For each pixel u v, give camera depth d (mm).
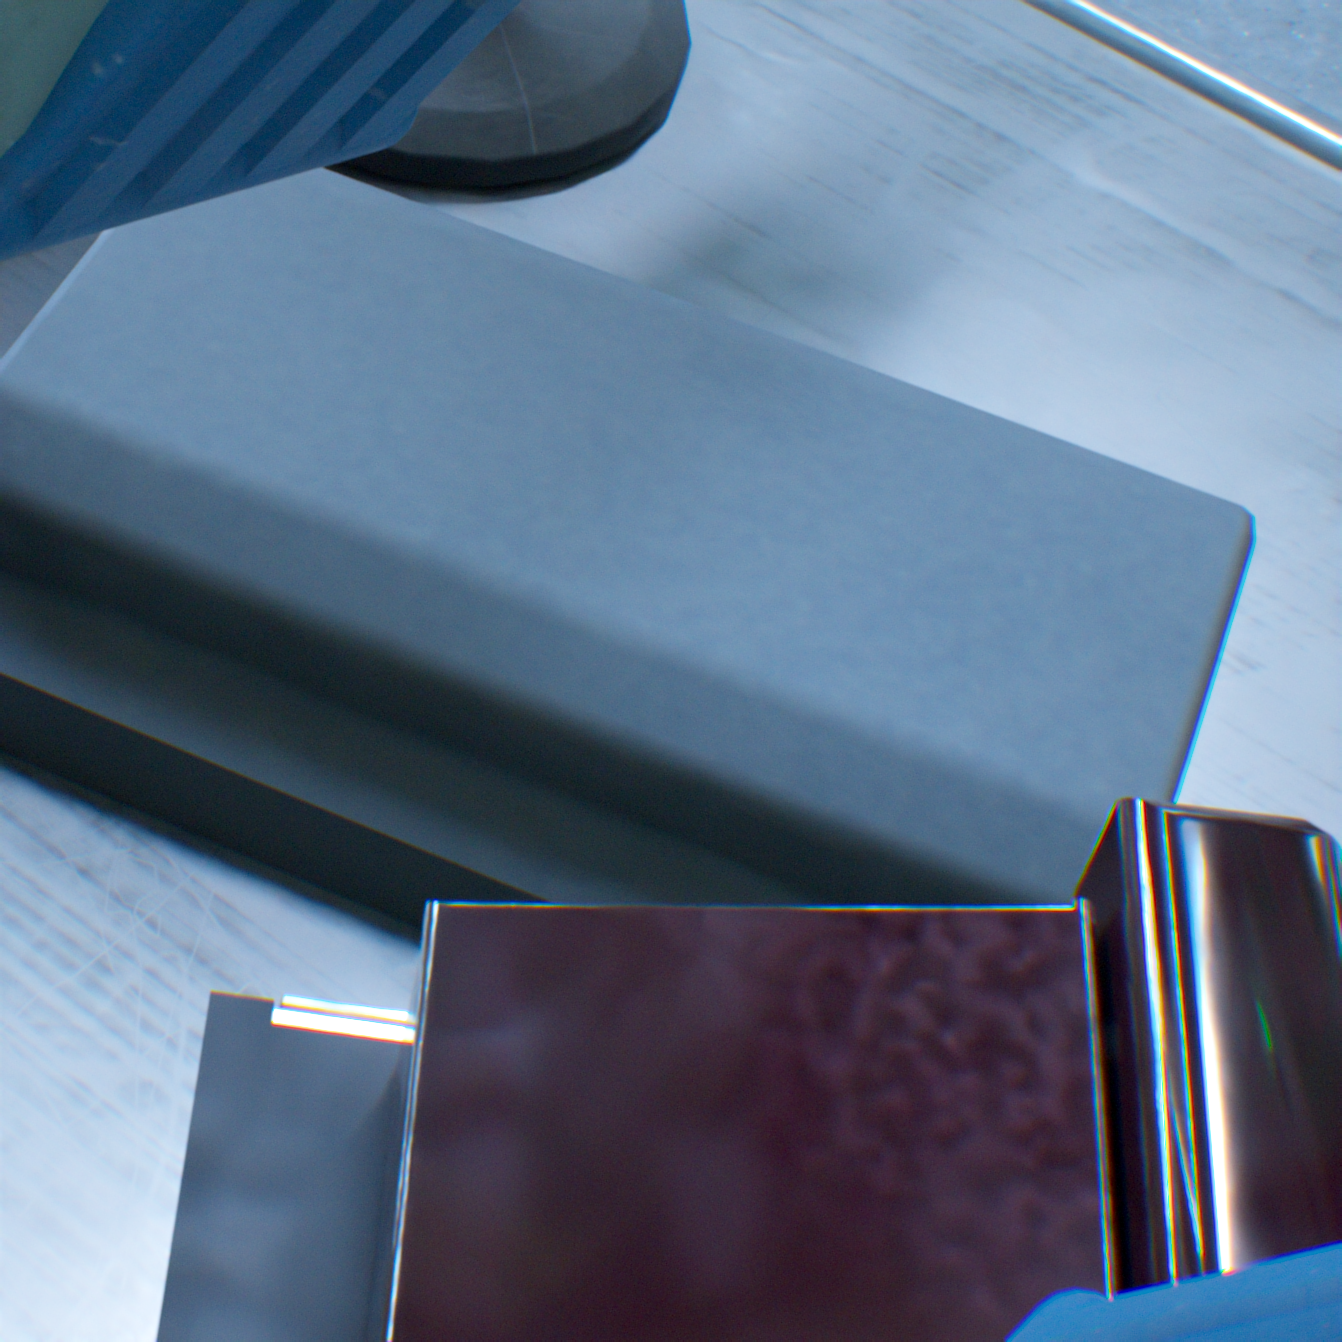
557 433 304
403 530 292
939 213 392
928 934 162
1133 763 278
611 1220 151
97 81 89
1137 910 158
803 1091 155
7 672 306
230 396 304
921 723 280
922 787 276
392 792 296
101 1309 266
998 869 273
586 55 396
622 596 288
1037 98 412
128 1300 267
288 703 300
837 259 383
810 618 288
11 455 300
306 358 309
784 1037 158
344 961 298
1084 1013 157
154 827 308
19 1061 286
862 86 410
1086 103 412
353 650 290
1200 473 360
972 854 274
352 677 293
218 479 296
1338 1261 91
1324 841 161
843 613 289
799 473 303
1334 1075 149
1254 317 382
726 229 385
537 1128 156
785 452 305
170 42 88
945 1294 145
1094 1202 148
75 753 308
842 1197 150
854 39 418
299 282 317
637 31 401
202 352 308
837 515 299
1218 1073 149
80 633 306
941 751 277
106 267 316
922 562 295
